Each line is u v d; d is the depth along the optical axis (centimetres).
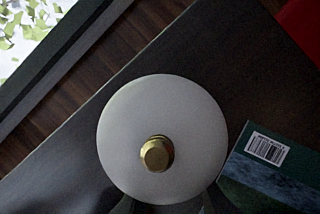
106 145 10.5
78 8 89.9
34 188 32.7
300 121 29.5
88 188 32.1
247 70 29.5
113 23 103.3
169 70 30.1
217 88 29.9
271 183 29.9
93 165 31.8
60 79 107.0
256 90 29.6
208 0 29.1
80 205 32.4
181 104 10.0
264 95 29.6
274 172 29.8
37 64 92.8
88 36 96.5
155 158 8.6
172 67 30.1
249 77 29.5
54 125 108.9
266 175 29.9
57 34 91.3
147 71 30.3
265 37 29.0
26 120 109.6
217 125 10.3
